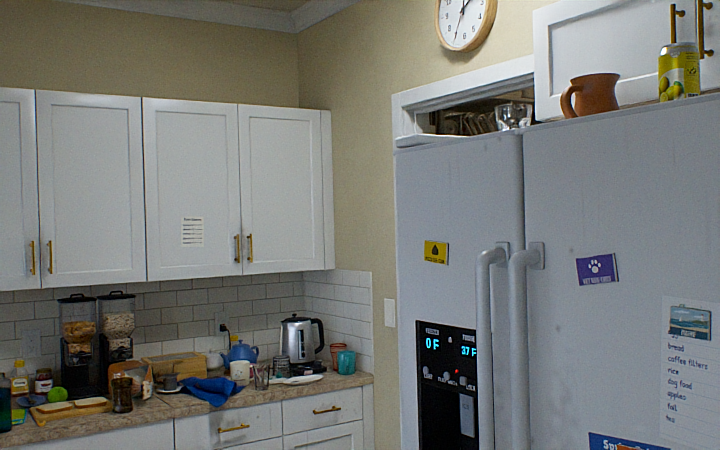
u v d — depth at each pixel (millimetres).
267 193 3224
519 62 2327
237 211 3136
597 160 1128
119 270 2861
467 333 1398
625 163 1084
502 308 1319
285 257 3271
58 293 3031
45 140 2715
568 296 1186
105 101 2837
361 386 3120
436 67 2716
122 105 2872
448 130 3775
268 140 3229
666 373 1034
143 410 2636
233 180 3127
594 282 1132
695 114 986
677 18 1508
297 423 2947
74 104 2773
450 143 1431
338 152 3352
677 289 1016
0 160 2638
